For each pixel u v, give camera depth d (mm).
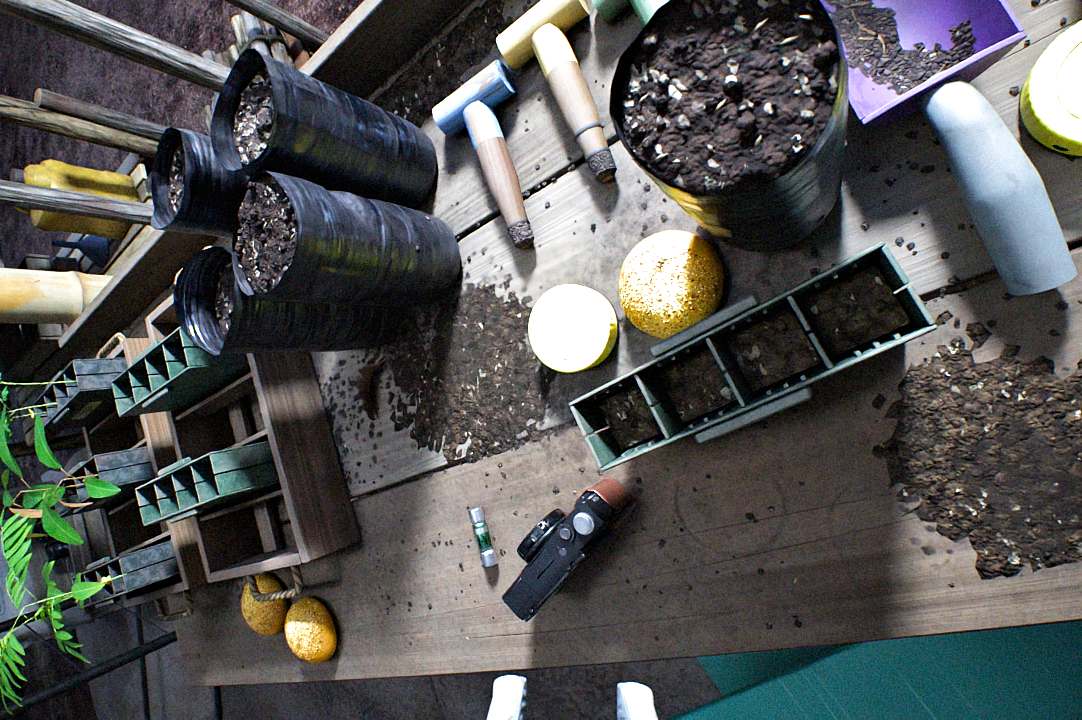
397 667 577
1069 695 391
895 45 312
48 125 1357
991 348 300
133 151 1547
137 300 797
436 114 469
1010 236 266
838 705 478
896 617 332
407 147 465
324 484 577
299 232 342
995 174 261
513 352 474
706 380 304
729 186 210
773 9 200
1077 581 285
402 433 553
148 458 702
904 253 321
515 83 458
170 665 2160
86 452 2484
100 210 1207
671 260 361
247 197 379
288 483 543
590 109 403
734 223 266
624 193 413
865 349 267
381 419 568
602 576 441
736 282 374
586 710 1140
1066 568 287
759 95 204
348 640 618
